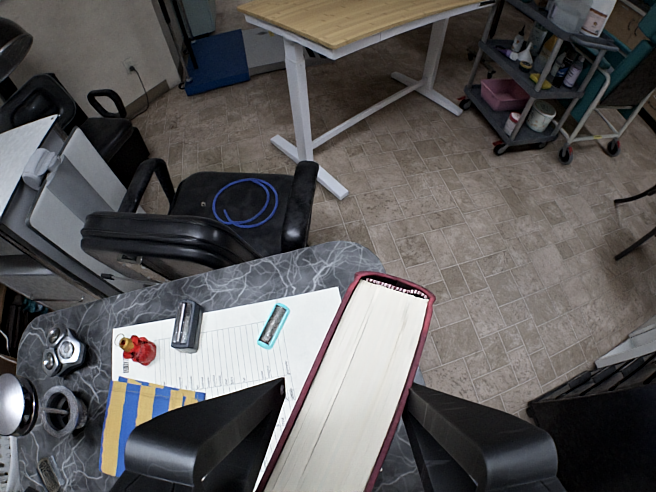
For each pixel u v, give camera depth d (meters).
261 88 2.094
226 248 0.551
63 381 0.315
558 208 1.561
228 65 2.131
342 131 1.842
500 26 2.725
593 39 0.994
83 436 0.285
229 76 2.050
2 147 0.678
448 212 1.553
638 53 0.978
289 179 1.039
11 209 0.586
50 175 0.627
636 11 1.624
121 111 1.432
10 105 1.061
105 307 0.364
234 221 0.939
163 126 1.953
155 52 1.880
